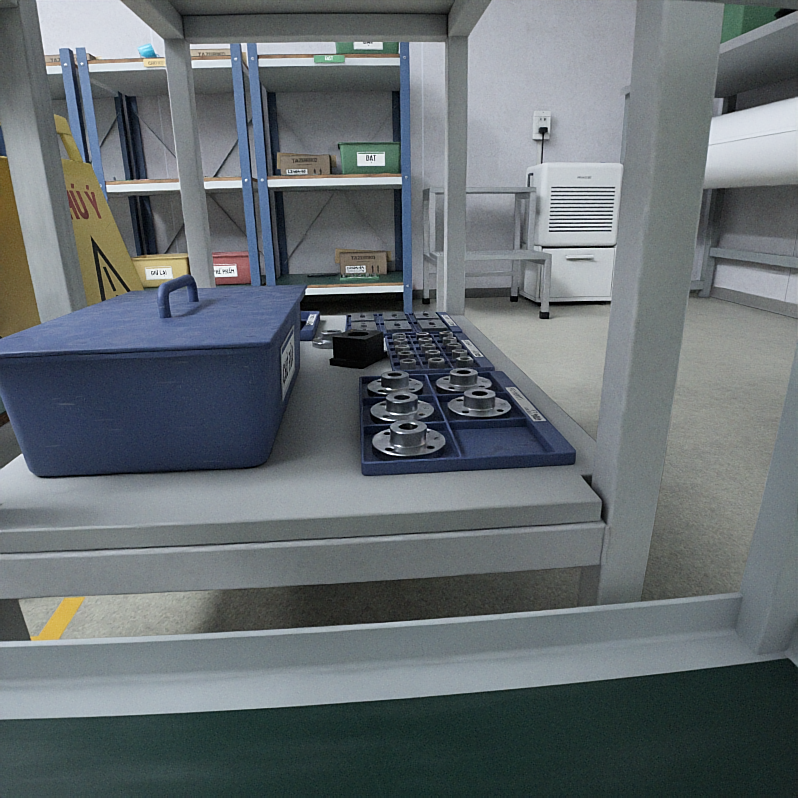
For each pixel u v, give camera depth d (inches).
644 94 11.69
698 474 34.14
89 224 36.28
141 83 80.60
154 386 15.23
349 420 20.35
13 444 24.21
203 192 37.14
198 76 78.19
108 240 38.53
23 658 11.04
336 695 11.00
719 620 12.23
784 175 62.46
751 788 8.81
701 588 23.78
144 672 11.39
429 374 24.41
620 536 14.78
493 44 91.34
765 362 58.77
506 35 91.03
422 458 16.44
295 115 92.59
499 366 27.00
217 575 14.15
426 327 34.19
